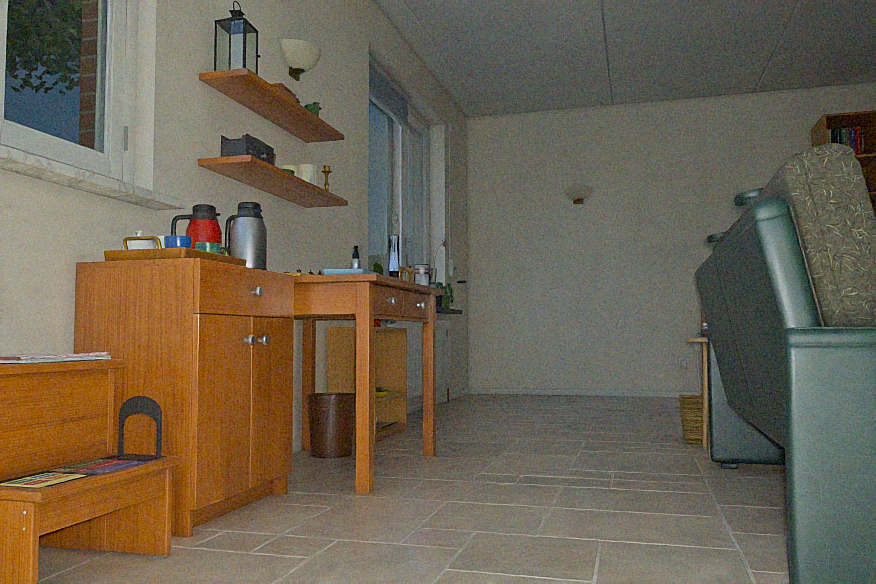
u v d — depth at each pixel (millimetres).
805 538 1362
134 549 1737
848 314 1415
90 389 1723
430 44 5206
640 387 6363
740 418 2846
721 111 6320
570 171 6642
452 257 6302
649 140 6469
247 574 1598
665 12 4707
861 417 1348
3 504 1358
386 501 2308
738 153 6262
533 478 2675
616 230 6499
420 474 2762
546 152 6712
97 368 1707
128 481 1607
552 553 1745
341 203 3387
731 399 2655
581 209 6594
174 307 1948
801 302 1433
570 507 2217
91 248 2111
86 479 1451
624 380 6403
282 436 2368
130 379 1971
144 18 2434
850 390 1356
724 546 1799
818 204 1444
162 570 1627
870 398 1345
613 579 1557
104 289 2012
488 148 6863
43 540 1809
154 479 1693
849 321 1417
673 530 1949
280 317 2380
